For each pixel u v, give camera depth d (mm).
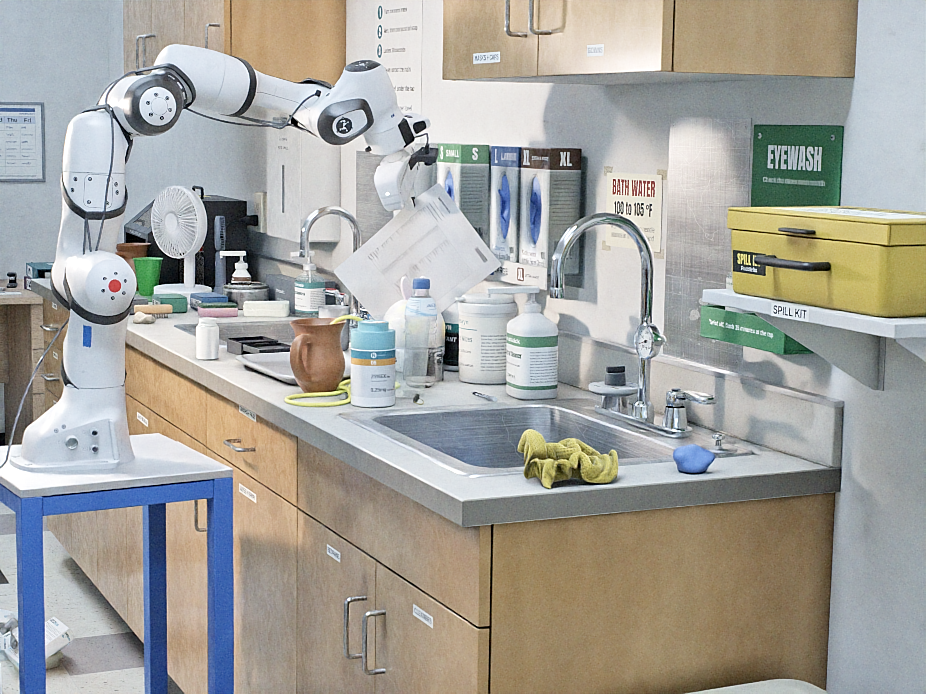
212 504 3007
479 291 3664
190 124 5779
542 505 2303
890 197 2379
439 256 3379
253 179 5141
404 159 3300
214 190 5541
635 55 2366
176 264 4958
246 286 4436
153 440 3260
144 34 4970
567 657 2367
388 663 2622
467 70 2887
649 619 2416
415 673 2520
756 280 2238
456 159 3559
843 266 2073
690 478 2410
